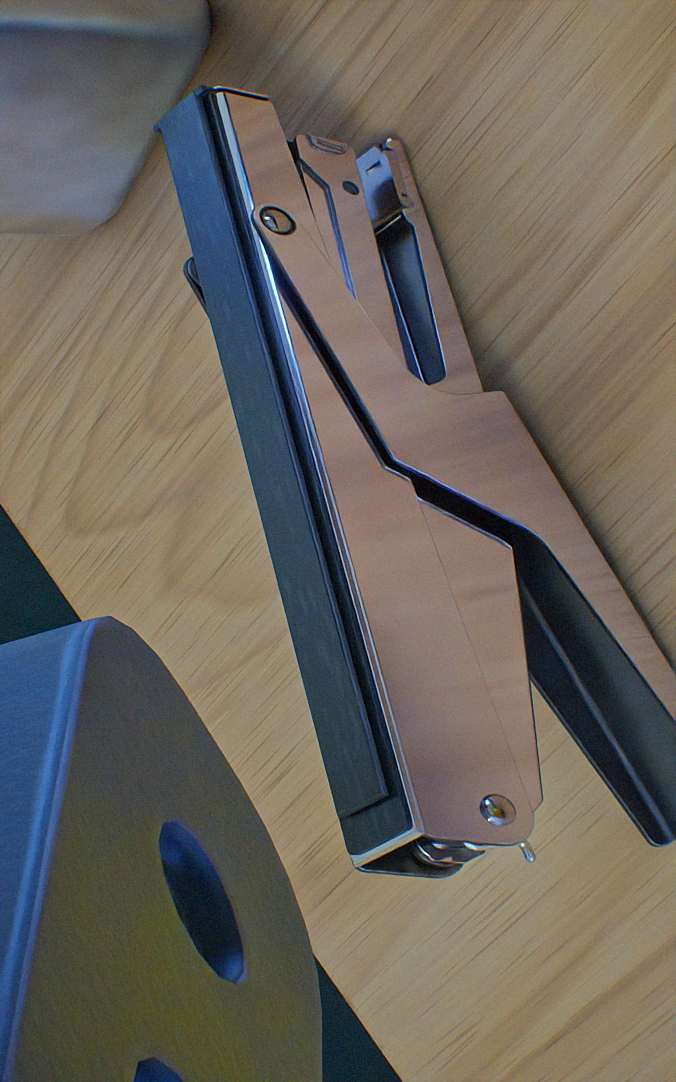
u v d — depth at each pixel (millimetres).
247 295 464
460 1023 509
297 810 538
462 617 447
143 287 564
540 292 485
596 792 481
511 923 498
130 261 566
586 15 474
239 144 478
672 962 471
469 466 462
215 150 479
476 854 435
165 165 556
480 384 481
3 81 521
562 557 462
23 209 549
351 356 461
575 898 486
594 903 483
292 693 537
